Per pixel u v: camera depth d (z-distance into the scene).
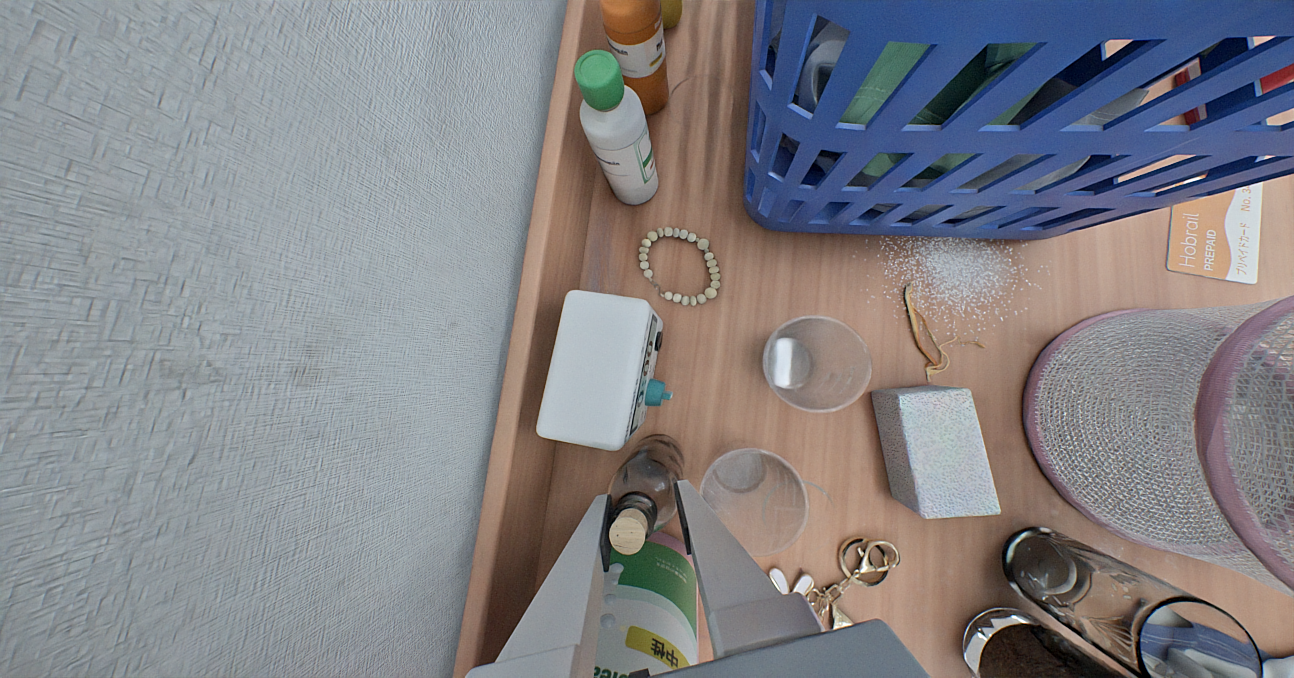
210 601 0.079
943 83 0.088
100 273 0.060
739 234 0.234
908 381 0.210
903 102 0.095
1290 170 0.119
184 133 0.068
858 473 0.205
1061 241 0.212
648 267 0.237
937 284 0.216
